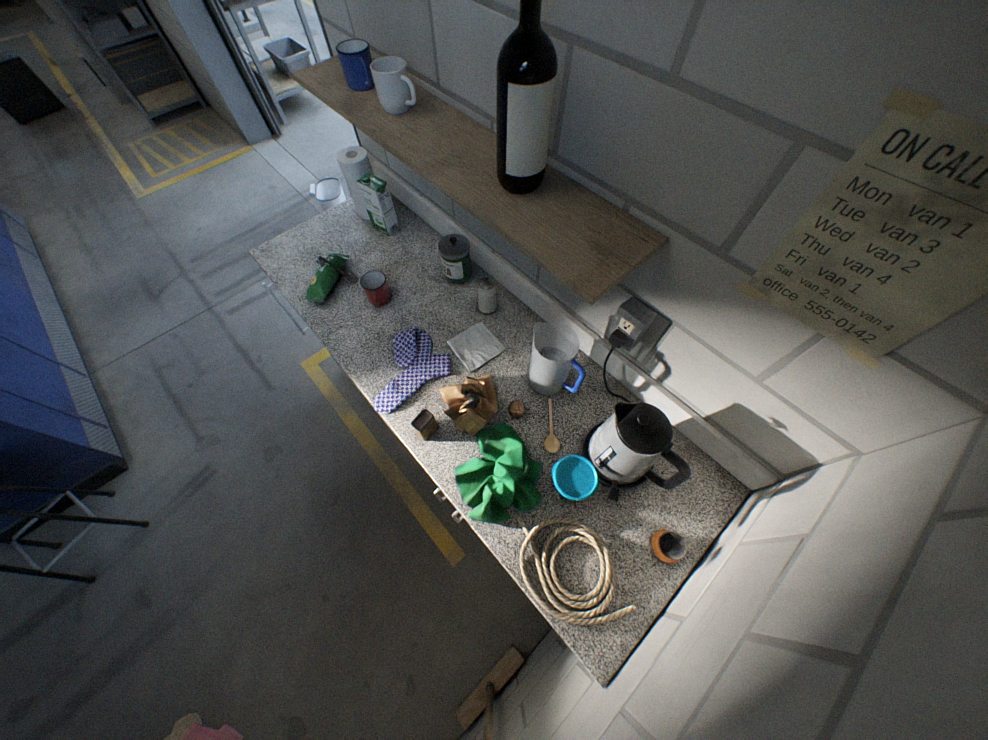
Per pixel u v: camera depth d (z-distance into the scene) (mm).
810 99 448
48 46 4286
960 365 493
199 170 3099
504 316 1210
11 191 2997
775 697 424
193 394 2089
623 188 716
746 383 774
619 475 884
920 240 448
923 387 539
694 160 589
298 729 1400
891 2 365
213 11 2620
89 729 1408
